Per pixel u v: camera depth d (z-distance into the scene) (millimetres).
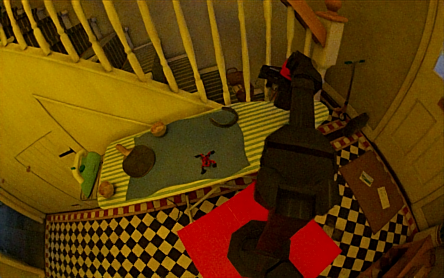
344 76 1594
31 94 396
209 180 554
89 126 662
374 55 1056
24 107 408
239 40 1398
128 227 1252
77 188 1035
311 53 1667
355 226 973
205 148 642
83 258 999
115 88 578
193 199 1386
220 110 767
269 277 350
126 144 721
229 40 1377
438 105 510
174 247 1126
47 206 1169
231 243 471
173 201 1393
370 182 1156
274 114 703
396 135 1064
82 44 719
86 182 570
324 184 153
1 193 598
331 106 1734
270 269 381
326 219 1083
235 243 470
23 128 470
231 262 430
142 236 1194
